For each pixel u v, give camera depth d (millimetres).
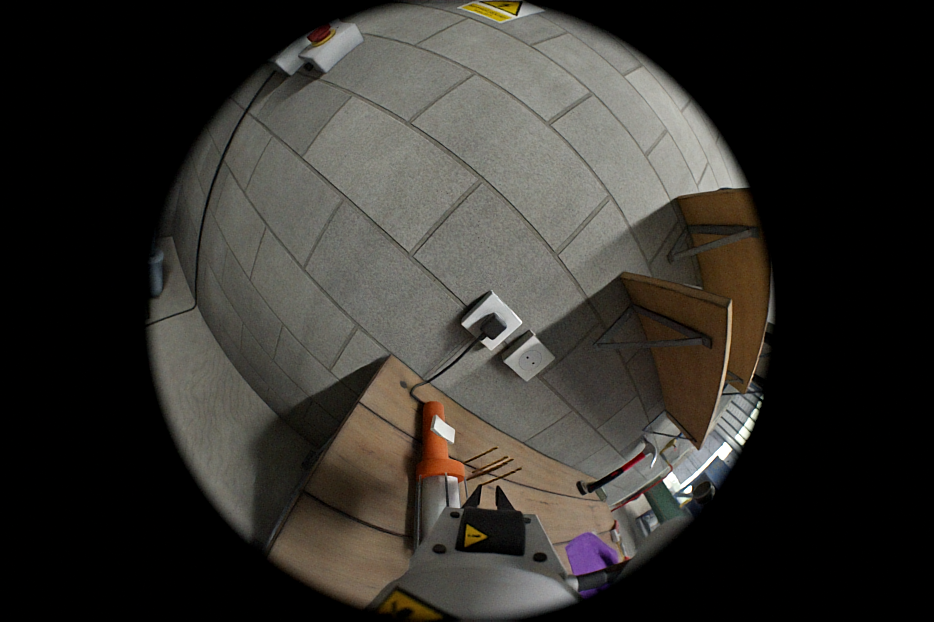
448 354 400
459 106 241
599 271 330
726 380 263
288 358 438
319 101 216
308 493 99
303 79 175
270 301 382
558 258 329
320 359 426
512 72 201
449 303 365
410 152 277
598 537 235
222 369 435
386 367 340
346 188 298
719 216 150
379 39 150
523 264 336
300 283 363
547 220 308
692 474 4430
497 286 351
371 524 113
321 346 413
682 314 192
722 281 221
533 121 244
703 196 166
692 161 194
